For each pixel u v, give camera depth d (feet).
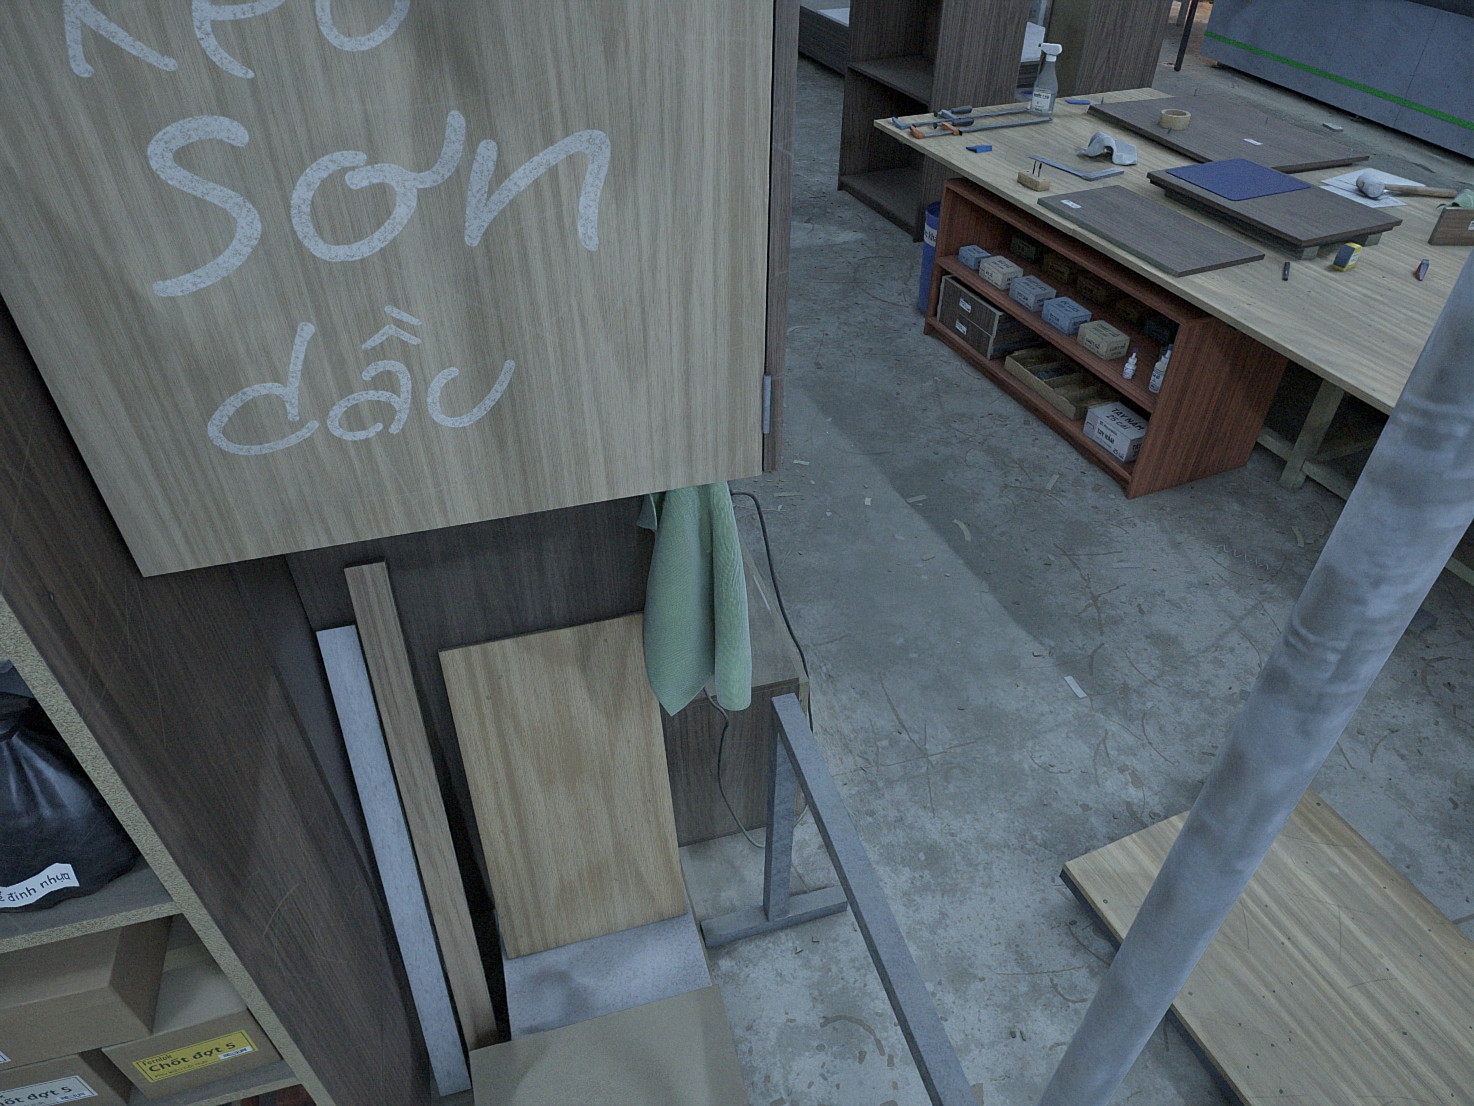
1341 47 20.626
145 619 2.721
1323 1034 5.384
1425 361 1.079
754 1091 5.615
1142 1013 1.937
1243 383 9.683
